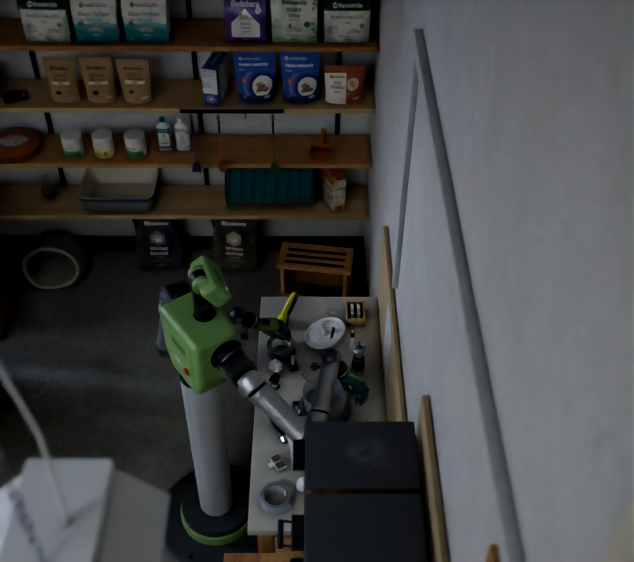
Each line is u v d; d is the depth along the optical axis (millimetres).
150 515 1293
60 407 4495
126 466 4238
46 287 5097
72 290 5119
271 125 4775
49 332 4875
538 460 1253
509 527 1371
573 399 1087
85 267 5134
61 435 4368
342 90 4337
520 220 1362
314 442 2368
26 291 5111
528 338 1311
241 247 5112
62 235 5092
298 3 4021
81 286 5144
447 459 2082
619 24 927
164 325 3192
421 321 2570
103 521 1225
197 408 3343
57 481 1246
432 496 2179
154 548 1265
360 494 2251
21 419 4438
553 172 1177
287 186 4745
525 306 1330
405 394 2999
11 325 4912
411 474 2296
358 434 2389
